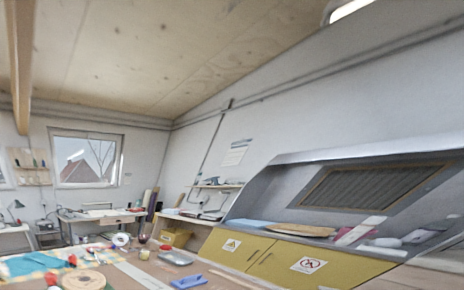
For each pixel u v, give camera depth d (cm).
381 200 110.8
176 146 236.3
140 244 112.3
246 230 144.4
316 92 124.7
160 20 103.1
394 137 105.2
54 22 100.2
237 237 154.7
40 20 98.7
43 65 129.1
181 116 217.4
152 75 146.5
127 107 191.3
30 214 243.9
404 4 92.2
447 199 93.2
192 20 104.3
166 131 234.4
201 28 109.5
